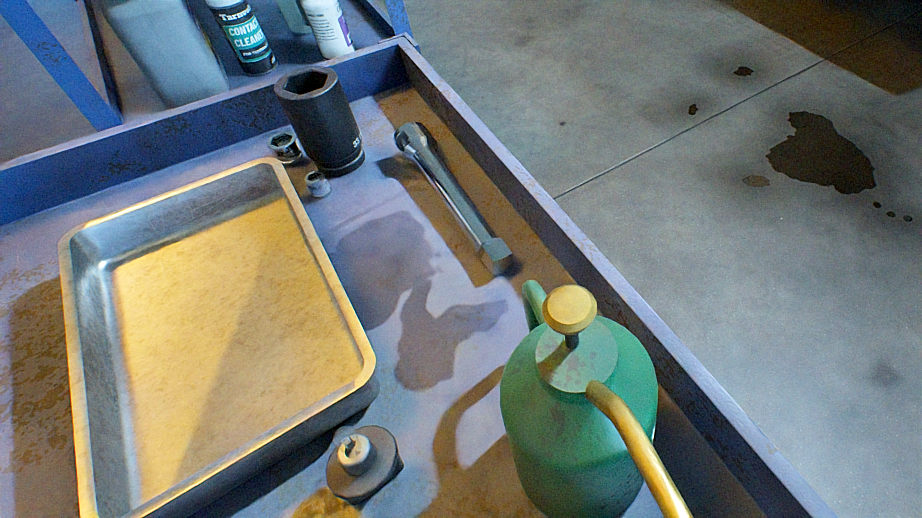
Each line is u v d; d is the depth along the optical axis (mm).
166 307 478
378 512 377
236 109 609
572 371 303
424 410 422
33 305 490
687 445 403
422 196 572
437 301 486
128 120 1143
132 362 445
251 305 477
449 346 456
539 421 308
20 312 486
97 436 377
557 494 332
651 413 322
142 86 1220
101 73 1186
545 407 307
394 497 383
